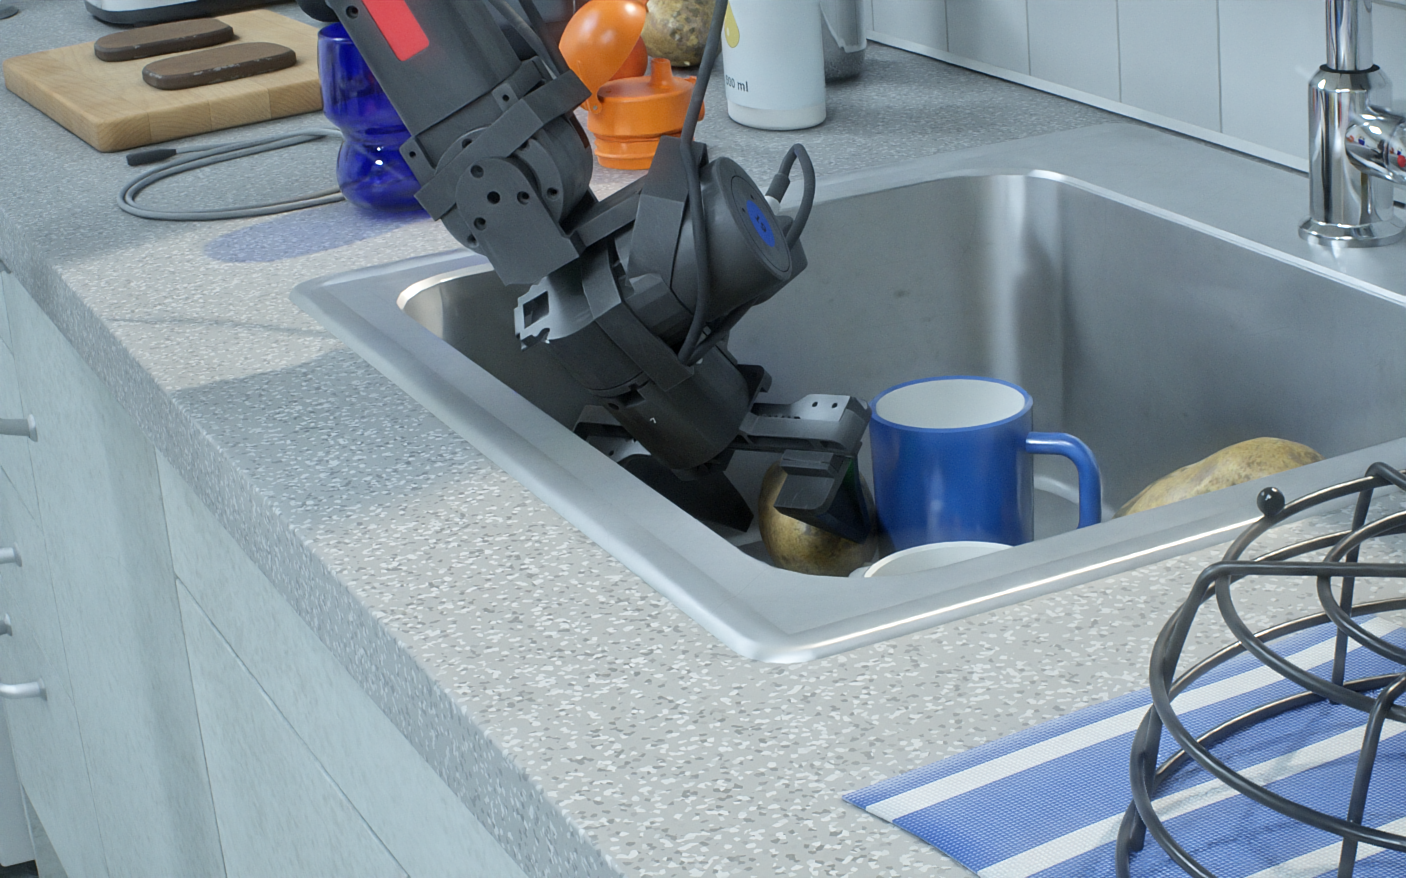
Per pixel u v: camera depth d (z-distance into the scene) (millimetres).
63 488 1746
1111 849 676
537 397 1294
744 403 1197
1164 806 696
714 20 1138
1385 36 1248
